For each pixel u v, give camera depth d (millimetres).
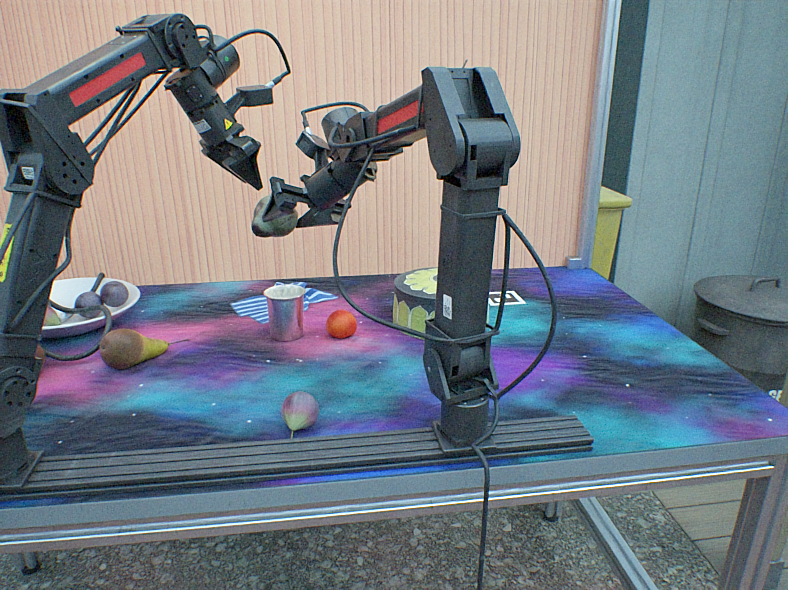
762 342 1867
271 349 1094
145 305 1291
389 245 1466
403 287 1153
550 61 1370
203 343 1116
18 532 717
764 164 2231
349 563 1633
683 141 2155
